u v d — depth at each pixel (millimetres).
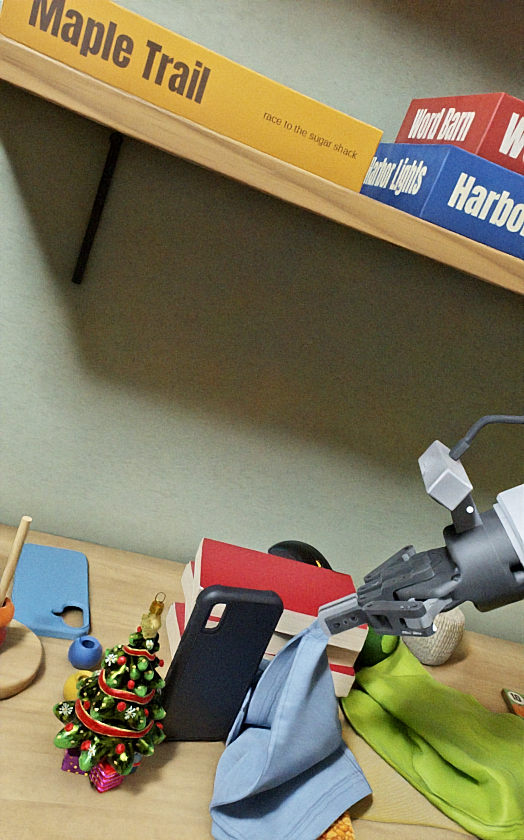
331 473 965
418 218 590
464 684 956
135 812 595
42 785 587
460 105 665
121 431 889
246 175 551
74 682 665
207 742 690
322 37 778
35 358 838
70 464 892
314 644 636
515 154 622
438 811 724
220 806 614
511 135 616
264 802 642
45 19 525
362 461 968
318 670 644
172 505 938
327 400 926
